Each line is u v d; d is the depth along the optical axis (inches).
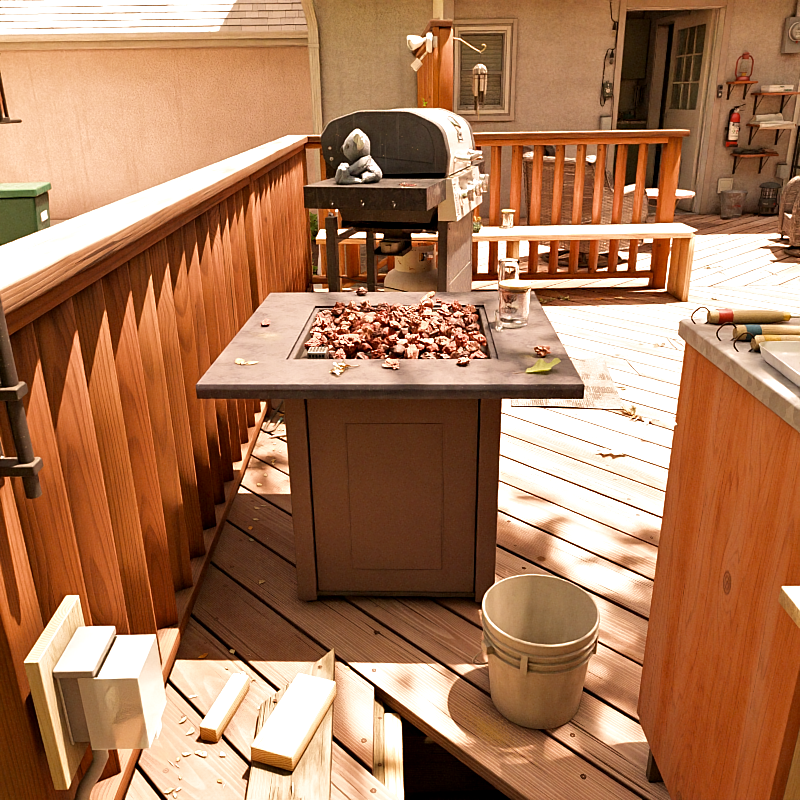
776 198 315.13
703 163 319.57
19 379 42.73
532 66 302.69
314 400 69.57
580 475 103.26
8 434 43.34
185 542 73.20
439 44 188.26
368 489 72.76
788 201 247.69
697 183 325.42
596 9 295.63
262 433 117.73
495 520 73.11
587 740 60.76
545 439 114.24
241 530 91.78
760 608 39.06
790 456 35.84
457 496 72.68
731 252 246.66
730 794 43.00
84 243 47.46
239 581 81.57
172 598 68.79
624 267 227.48
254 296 116.21
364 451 71.29
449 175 124.25
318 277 200.09
